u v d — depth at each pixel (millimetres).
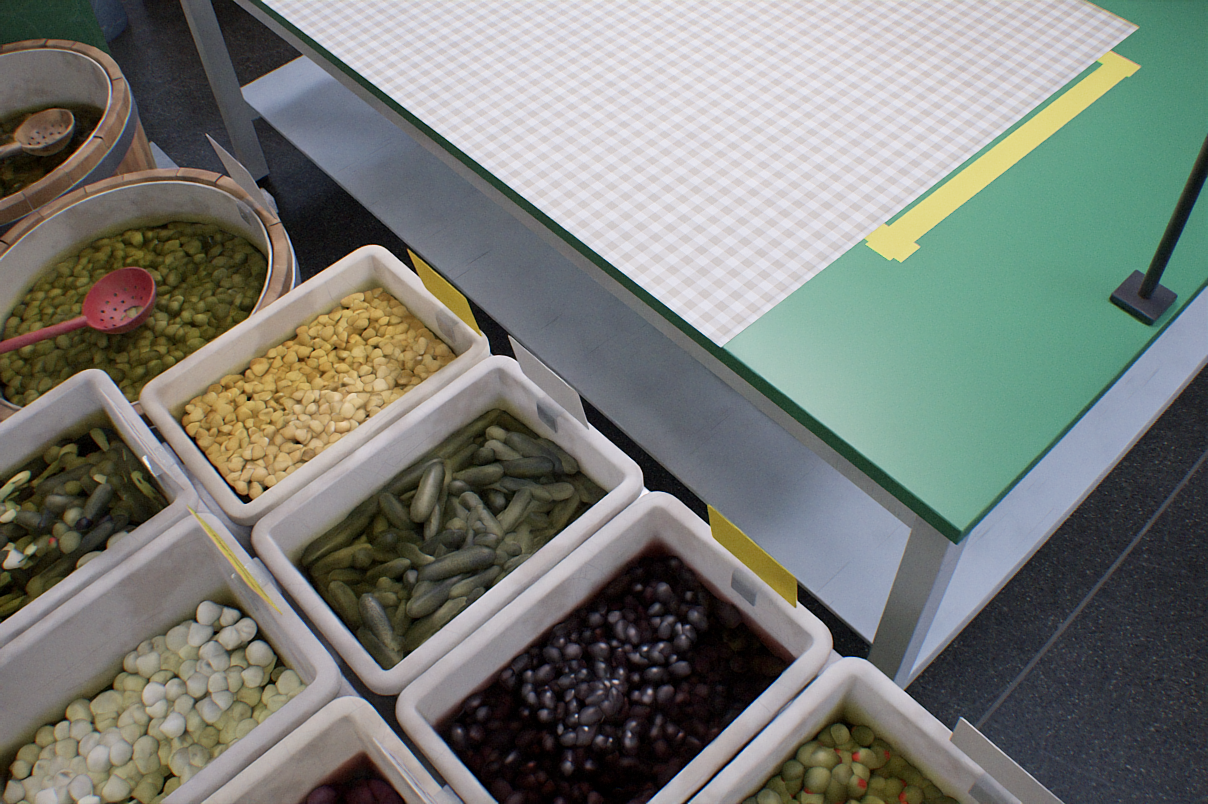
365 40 1686
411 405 1013
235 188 1321
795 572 1600
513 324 1929
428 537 963
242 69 2865
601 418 2086
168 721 838
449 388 1020
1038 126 1482
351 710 766
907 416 1190
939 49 1600
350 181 2191
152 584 867
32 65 1581
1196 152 1438
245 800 737
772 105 1532
